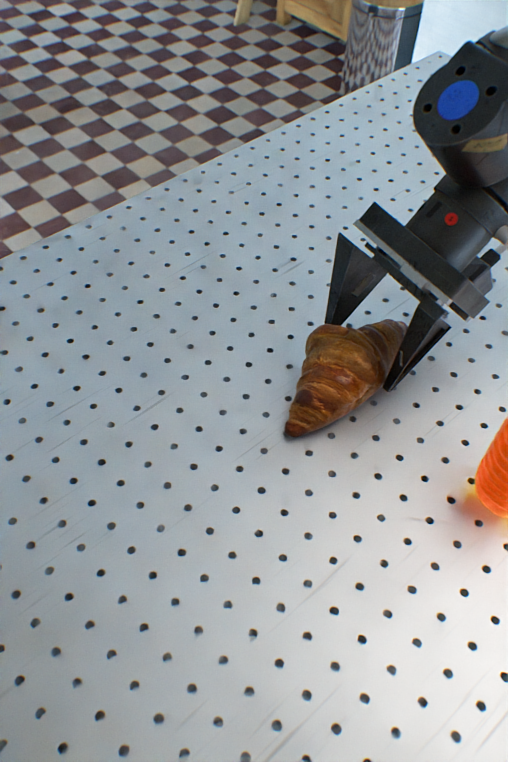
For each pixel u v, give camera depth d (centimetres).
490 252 58.7
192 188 76.5
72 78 264.2
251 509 51.0
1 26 290.1
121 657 44.1
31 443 54.4
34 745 40.8
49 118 245.7
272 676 43.5
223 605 46.6
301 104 256.0
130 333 62.2
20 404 56.8
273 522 50.4
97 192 218.5
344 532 50.0
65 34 287.2
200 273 67.6
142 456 53.8
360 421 56.4
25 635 44.8
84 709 42.1
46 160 229.1
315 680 43.4
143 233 71.3
